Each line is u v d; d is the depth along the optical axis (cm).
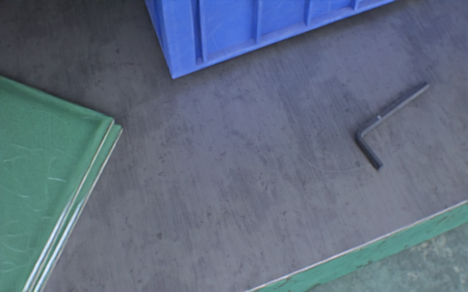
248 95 40.1
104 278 32.9
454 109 39.3
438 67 41.4
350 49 42.4
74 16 44.5
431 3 45.1
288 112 39.3
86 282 32.7
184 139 38.1
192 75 41.1
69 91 40.4
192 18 37.0
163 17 34.9
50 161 35.4
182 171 36.8
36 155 35.6
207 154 37.5
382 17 44.2
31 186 34.4
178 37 36.7
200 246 34.0
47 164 35.2
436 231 38.5
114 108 39.5
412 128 38.5
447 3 45.2
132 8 44.9
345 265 36.0
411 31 43.4
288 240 34.1
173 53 37.8
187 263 33.4
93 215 35.1
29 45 42.9
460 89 40.3
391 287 50.0
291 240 34.1
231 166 36.9
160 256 33.6
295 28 41.9
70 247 33.9
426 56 42.0
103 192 36.0
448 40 42.9
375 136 38.1
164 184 36.3
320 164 37.0
